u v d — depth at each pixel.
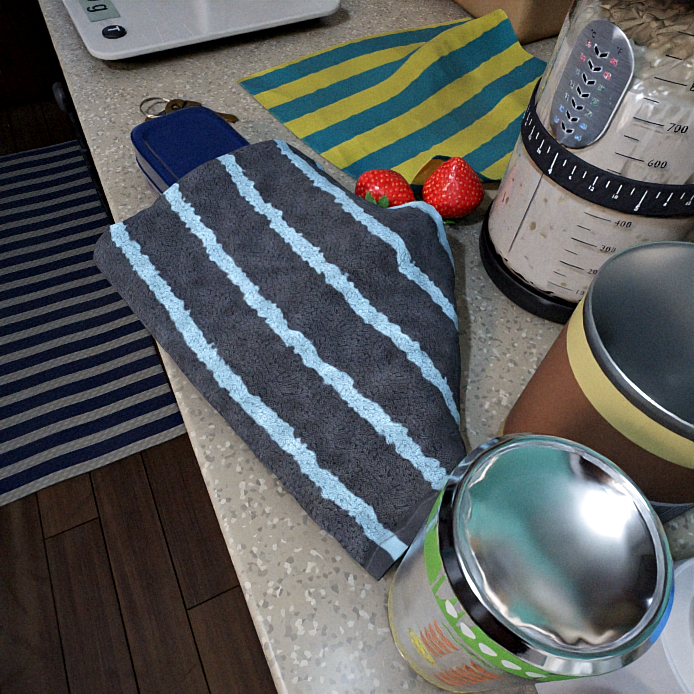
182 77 0.423
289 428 0.234
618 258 0.177
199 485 1.151
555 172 0.236
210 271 0.270
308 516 0.232
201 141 0.324
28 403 1.239
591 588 0.118
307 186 0.287
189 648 0.978
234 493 0.236
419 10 0.507
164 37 0.422
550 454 0.132
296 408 0.239
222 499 0.234
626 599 0.115
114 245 0.272
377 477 0.225
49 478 1.141
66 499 1.122
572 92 0.214
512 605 0.113
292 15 0.453
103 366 1.304
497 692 0.198
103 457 1.173
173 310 0.261
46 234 1.547
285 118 0.396
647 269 0.188
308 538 0.226
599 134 0.212
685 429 0.141
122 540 1.080
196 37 0.426
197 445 0.248
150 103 0.401
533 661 0.106
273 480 0.240
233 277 0.267
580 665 0.105
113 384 1.277
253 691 0.945
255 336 0.250
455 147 0.385
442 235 0.286
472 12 0.498
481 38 0.455
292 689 0.196
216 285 0.267
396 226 0.267
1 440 1.185
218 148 0.321
